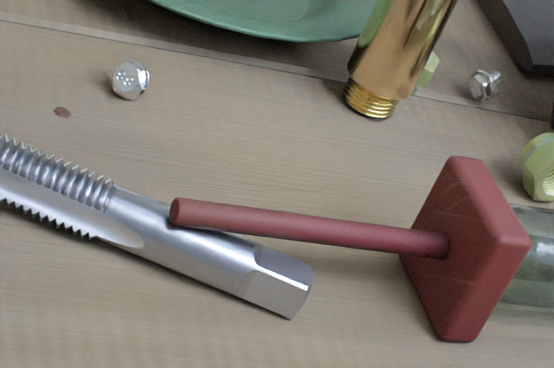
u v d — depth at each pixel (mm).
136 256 397
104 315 370
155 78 481
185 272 391
